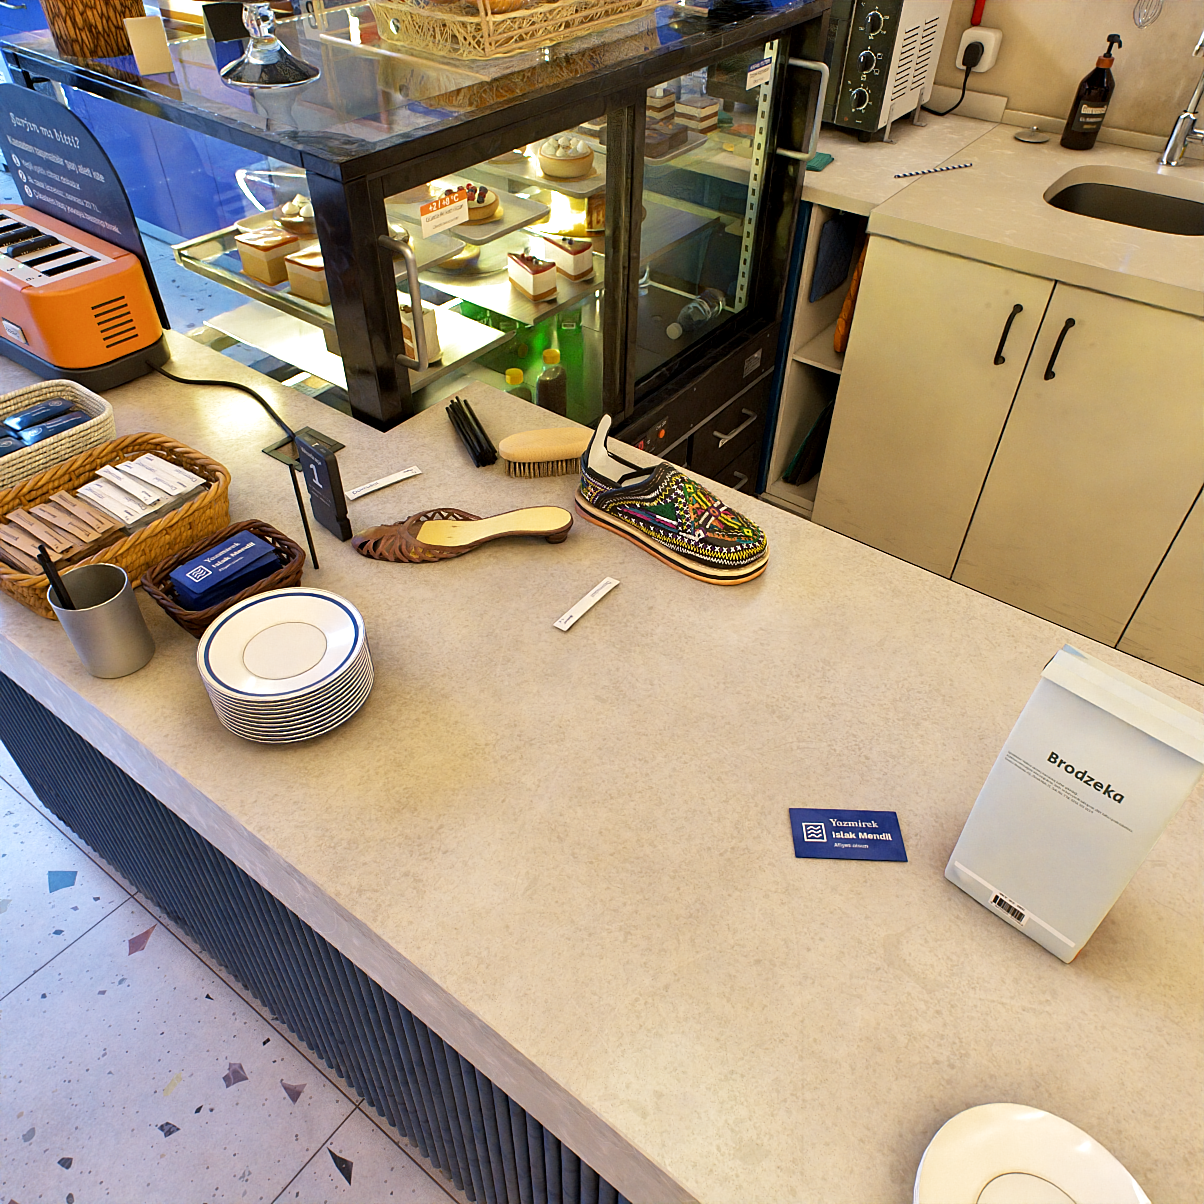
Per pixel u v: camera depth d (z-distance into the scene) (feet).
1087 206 7.245
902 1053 2.287
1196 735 1.994
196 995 5.355
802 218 6.809
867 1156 2.124
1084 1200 2.026
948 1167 2.042
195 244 4.922
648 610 3.415
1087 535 6.714
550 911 2.535
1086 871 2.253
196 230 11.980
